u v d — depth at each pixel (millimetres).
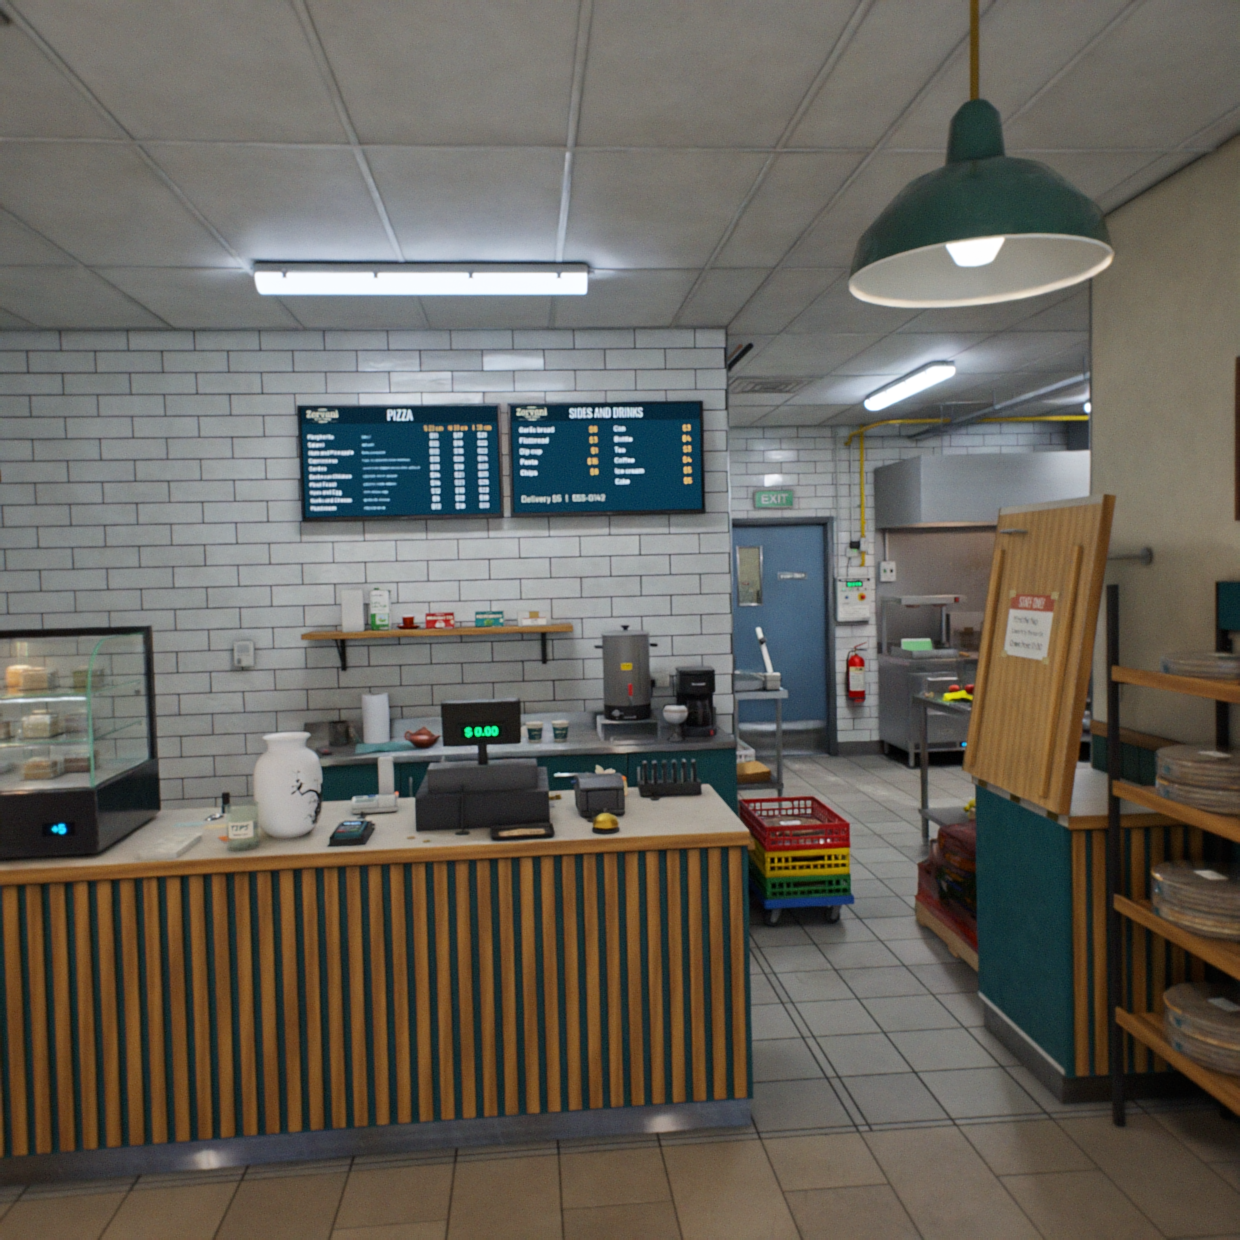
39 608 5057
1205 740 3280
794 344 5769
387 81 2582
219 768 5164
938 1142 3113
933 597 8715
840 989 4227
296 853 3006
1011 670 3602
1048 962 3362
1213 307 3187
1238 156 3068
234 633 5142
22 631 3435
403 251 3929
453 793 3256
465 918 3069
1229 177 3107
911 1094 3392
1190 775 2825
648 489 5214
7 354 4995
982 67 2601
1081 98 2795
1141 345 3551
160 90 2611
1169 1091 3343
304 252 3916
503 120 2817
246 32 2344
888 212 1550
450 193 3343
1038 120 2923
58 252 3846
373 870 3039
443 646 5235
